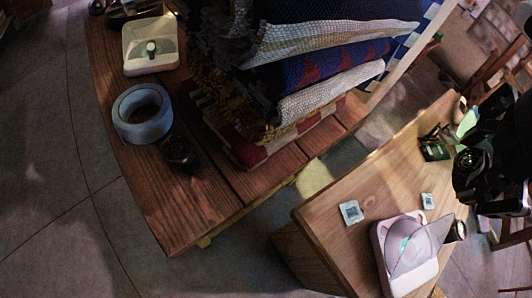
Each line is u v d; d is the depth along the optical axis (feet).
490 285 2.989
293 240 1.967
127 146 1.053
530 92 0.278
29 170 1.945
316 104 0.770
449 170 1.488
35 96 2.492
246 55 0.437
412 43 1.435
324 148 1.410
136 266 2.021
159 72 1.372
